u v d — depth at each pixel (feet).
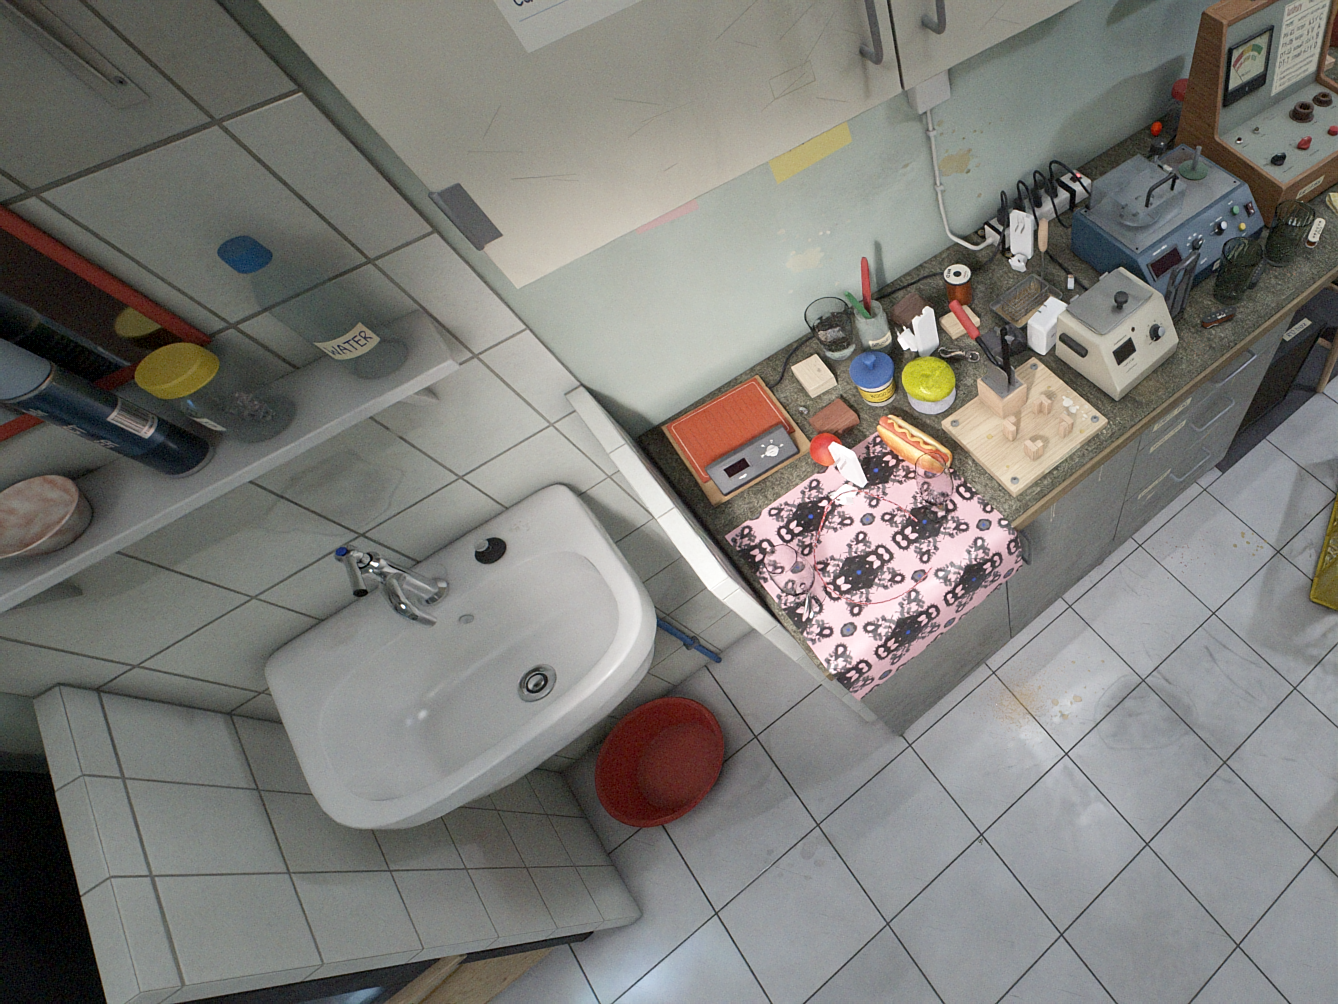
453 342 2.773
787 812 5.354
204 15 1.812
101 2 1.694
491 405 3.056
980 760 5.520
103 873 2.343
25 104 1.721
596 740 5.527
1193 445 5.349
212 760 2.966
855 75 2.197
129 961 2.228
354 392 2.426
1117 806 5.360
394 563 3.022
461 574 3.305
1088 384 3.880
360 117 2.161
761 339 3.875
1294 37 4.261
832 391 3.869
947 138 3.793
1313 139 4.382
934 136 3.724
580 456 3.561
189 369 2.093
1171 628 6.007
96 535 2.177
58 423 1.986
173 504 2.226
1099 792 5.407
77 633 2.578
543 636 3.633
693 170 2.056
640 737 5.491
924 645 3.601
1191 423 4.818
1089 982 4.843
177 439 2.210
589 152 1.837
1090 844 5.239
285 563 2.920
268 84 1.969
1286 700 5.721
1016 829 5.290
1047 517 4.127
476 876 3.846
